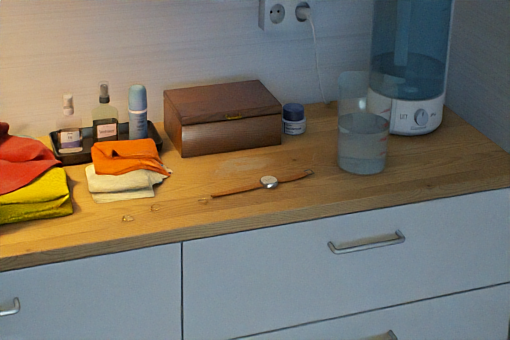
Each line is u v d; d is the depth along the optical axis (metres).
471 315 2.107
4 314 1.662
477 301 2.100
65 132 2.007
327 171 1.995
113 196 1.855
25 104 2.099
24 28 2.045
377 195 1.906
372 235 1.939
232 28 2.217
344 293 1.961
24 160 1.935
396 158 2.062
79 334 1.770
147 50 2.160
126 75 2.161
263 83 2.292
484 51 2.299
